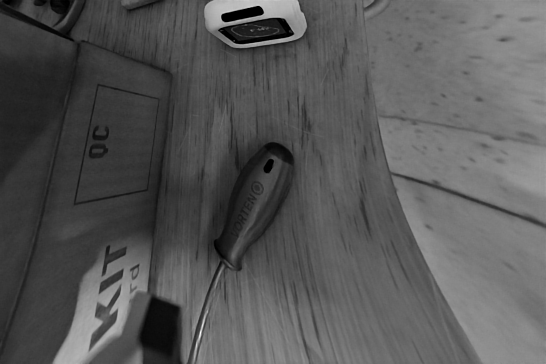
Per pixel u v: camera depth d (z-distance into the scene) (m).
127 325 0.092
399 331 0.167
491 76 0.808
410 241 0.168
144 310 0.097
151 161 0.231
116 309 0.195
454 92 0.818
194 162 0.233
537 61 0.799
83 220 0.174
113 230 0.193
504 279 0.752
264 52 0.230
